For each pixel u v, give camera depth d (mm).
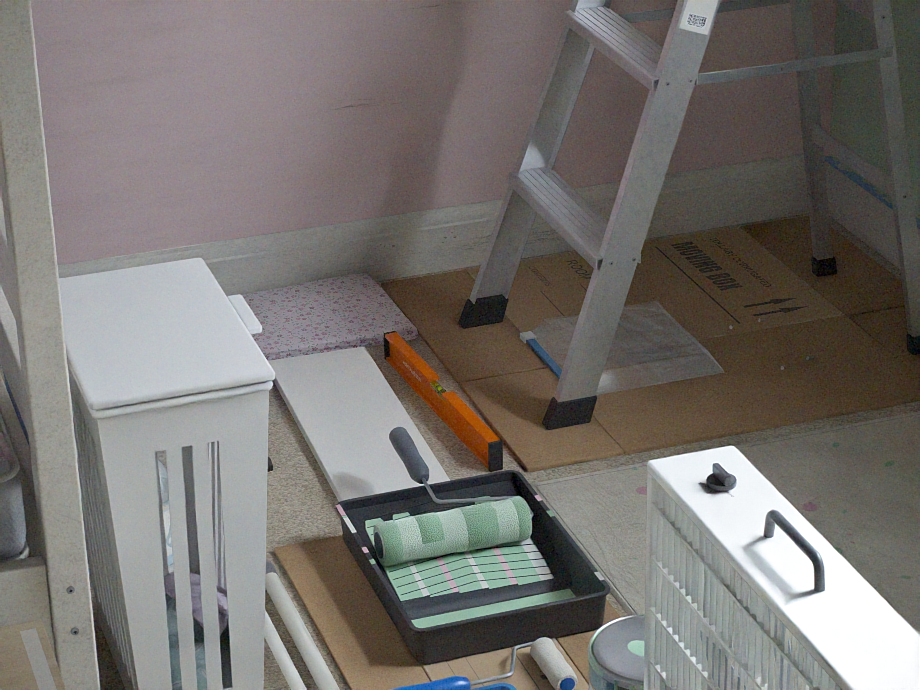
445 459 3872
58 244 4301
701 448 3888
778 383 4077
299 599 3488
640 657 2966
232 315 3114
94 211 4298
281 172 4389
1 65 2641
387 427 3940
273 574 3505
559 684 3219
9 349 3075
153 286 3205
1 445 2965
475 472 3830
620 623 3037
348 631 3390
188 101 4272
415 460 3644
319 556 3582
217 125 4309
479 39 4412
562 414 3933
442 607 3427
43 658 1526
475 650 3319
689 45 3769
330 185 4432
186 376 2952
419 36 4369
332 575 3531
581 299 4411
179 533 3029
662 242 4647
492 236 4258
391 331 4199
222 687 3250
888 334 4246
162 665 3115
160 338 3054
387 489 3748
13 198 2709
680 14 3745
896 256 4531
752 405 4004
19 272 2748
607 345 3917
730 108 4649
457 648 3307
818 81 4690
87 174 4265
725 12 4559
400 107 4415
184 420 2955
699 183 4682
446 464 3857
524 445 3892
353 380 4103
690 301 4392
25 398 2852
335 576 3528
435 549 3481
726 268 4526
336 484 3766
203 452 2986
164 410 2939
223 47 4253
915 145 4420
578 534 3639
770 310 4348
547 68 4482
